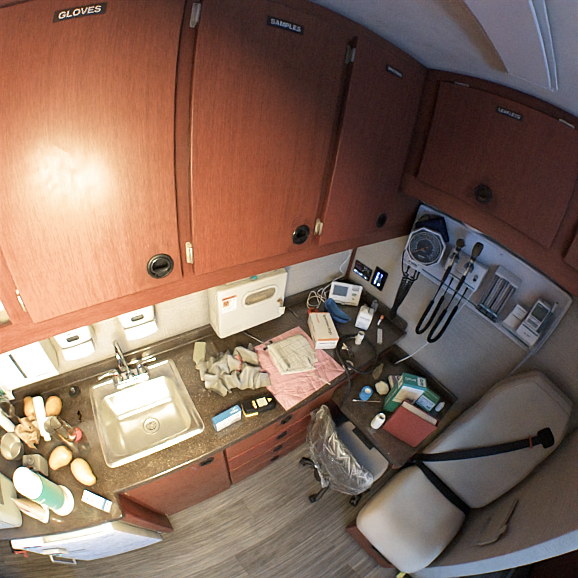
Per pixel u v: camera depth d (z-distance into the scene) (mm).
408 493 1061
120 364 795
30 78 197
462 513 906
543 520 384
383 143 760
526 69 285
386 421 1146
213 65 381
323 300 1581
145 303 615
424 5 271
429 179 844
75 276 447
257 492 1399
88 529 528
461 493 982
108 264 484
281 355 1174
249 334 1290
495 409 889
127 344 1004
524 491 675
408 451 1029
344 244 974
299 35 417
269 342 1242
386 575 942
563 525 266
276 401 1015
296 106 530
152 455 752
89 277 470
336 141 670
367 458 1186
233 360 1073
